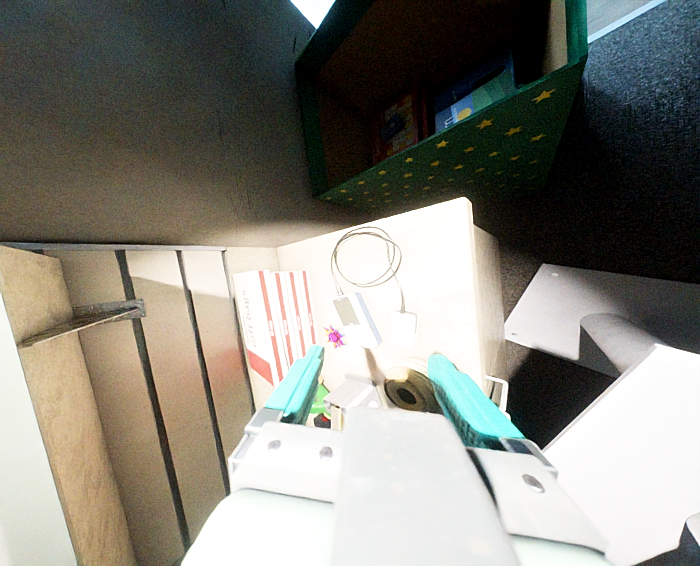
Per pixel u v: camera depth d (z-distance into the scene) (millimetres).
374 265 297
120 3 340
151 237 355
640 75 557
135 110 348
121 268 322
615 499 215
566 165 677
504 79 492
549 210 721
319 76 625
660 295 581
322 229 663
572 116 652
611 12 572
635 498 205
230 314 428
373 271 300
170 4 391
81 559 183
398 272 270
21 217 263
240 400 435
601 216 642
